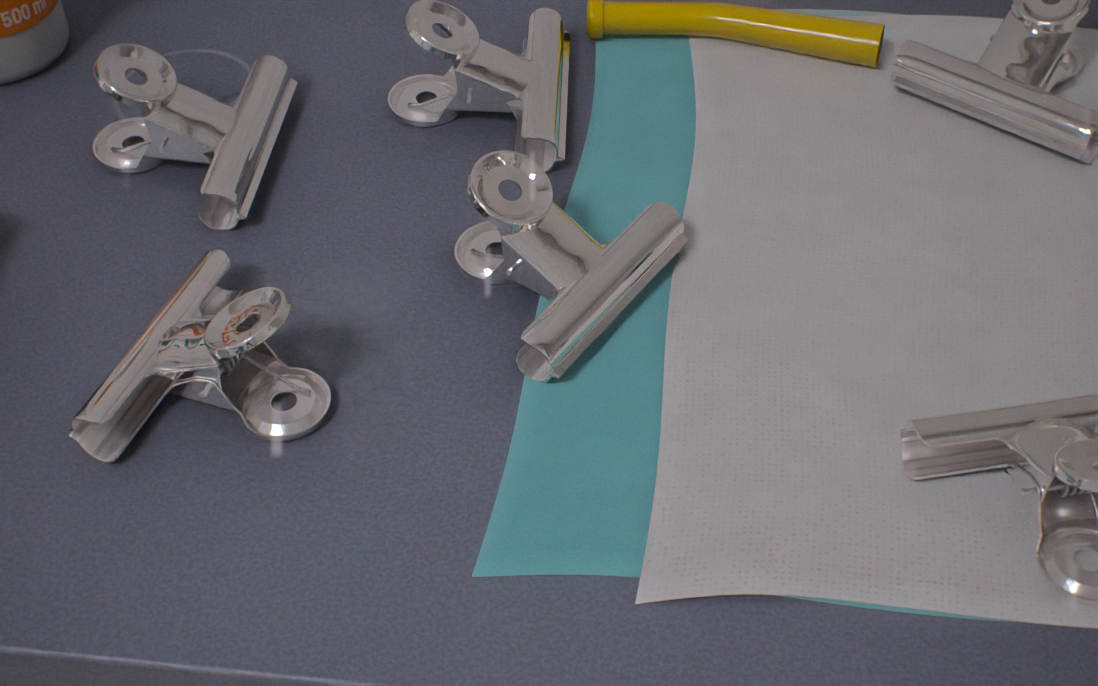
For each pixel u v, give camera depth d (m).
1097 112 0.531
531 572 0.426
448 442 0.459
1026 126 0.539
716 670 0.405
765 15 0.577
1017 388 0.469
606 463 0.452
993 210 0.523
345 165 0.544
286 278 0.506
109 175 0.542
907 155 0.543
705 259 0.509
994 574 0.423
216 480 0.450
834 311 0.492
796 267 0.506
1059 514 0.432
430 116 0.558
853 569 0.425
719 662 0.407
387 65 0.583
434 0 0.546
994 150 0.544
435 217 0.526
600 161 0.544
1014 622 0.414
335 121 0.561
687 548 0.430
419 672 0.406
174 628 0.416
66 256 0.515
